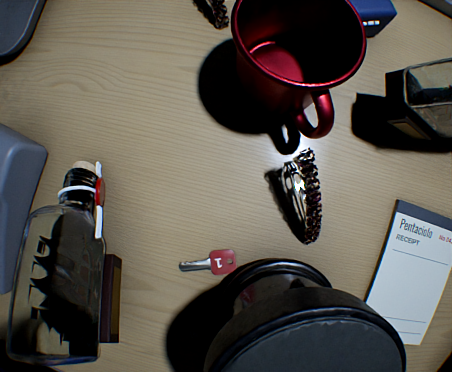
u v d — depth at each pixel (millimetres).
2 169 162
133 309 216
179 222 215
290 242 216
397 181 217
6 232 184
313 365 98
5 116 213
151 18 214
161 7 214
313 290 120
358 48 139
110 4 213
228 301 190
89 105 214
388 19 180
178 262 216
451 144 218
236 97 215
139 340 216
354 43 144
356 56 138
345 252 217
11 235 192
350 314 101
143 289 216
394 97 170
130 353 216
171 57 214
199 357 216
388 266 212
